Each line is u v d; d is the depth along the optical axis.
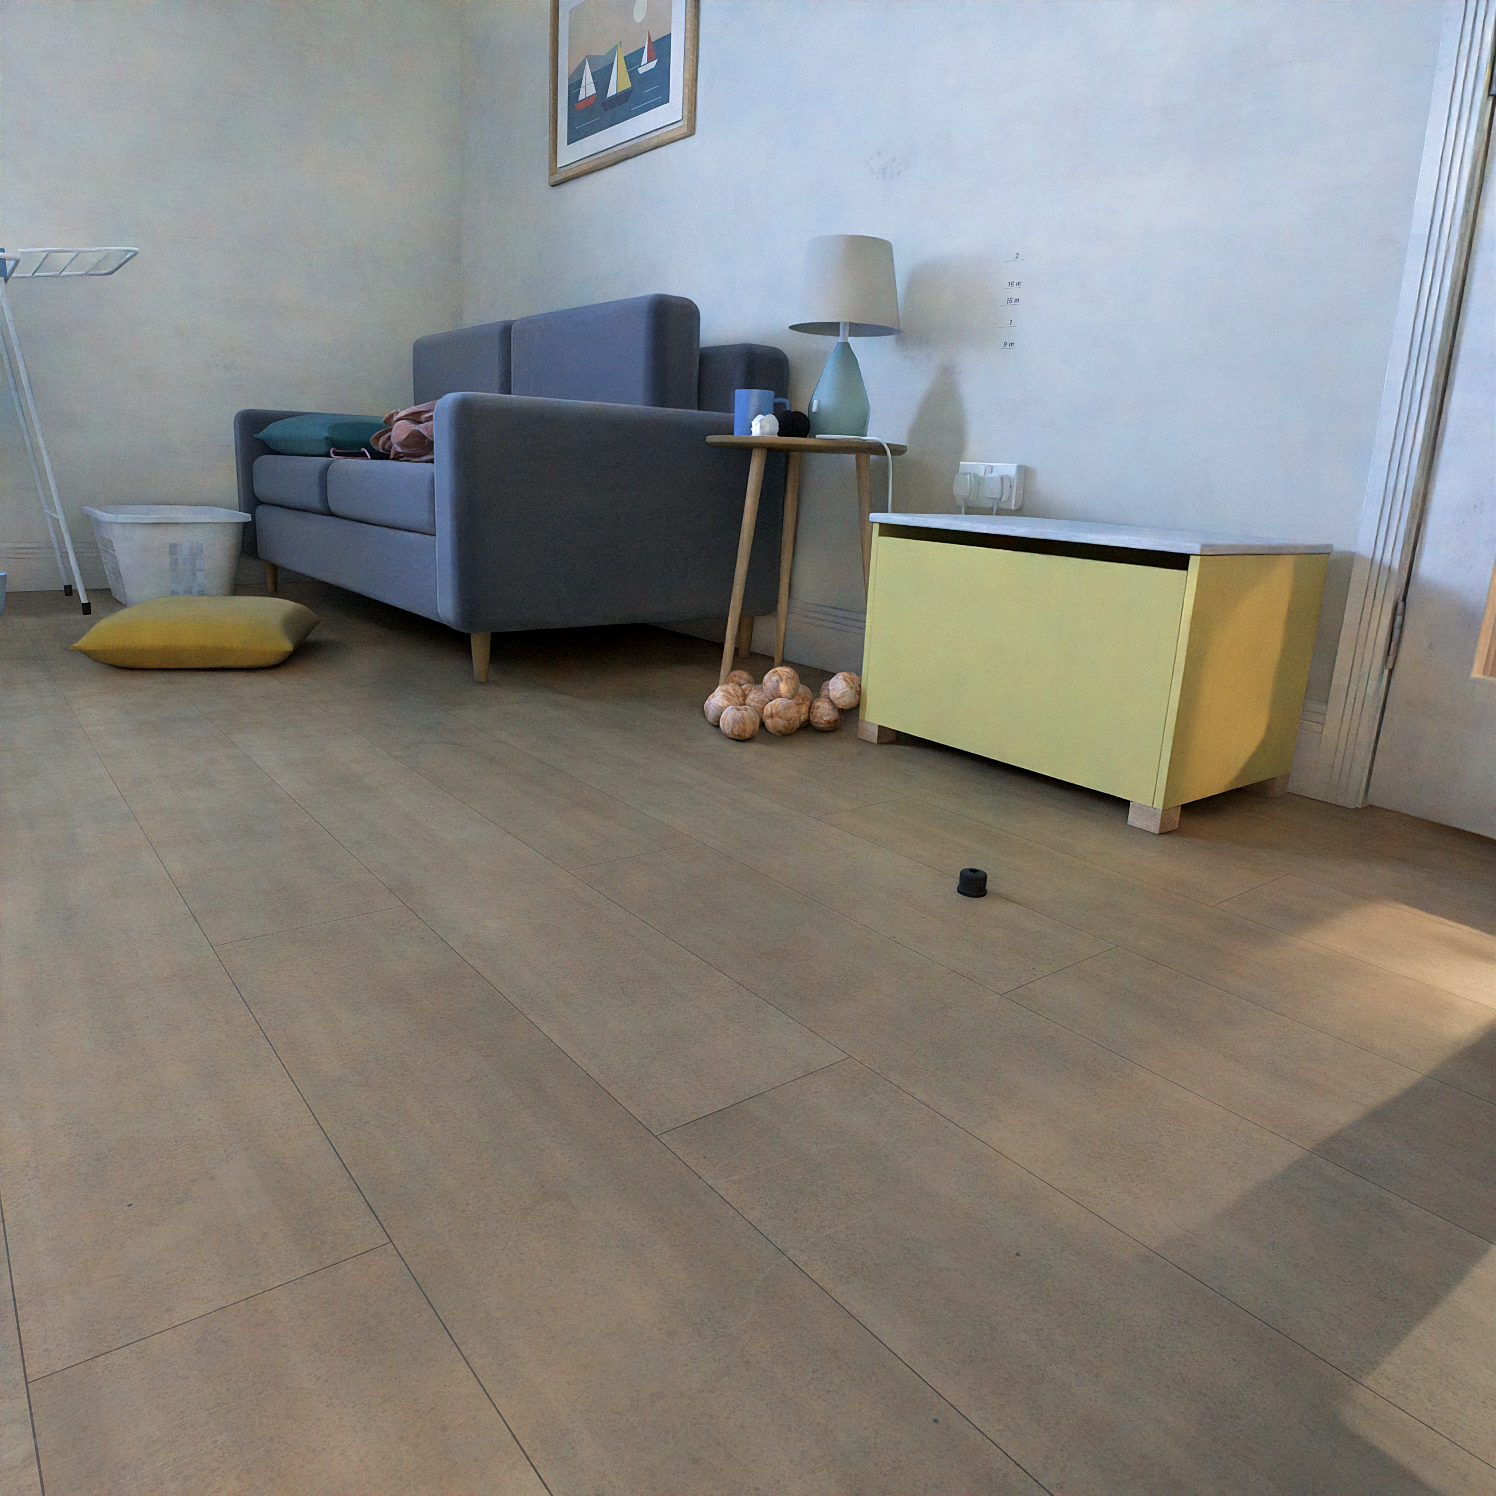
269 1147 0.707
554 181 3.224
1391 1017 0.957
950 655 1.699
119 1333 0.548
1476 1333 0.588
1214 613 1.399
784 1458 0.499
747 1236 0.648
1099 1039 0.900
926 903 1.173
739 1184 0.696
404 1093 0.777
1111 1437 0.517
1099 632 1.477
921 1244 0.648
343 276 3.613
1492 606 1.448
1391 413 1.491
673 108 2.728
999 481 2.010
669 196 2.807
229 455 3.525
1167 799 1.435
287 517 3.008
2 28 2.890
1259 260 1.627
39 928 1.004
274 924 1.042
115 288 3.213
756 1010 0.923
